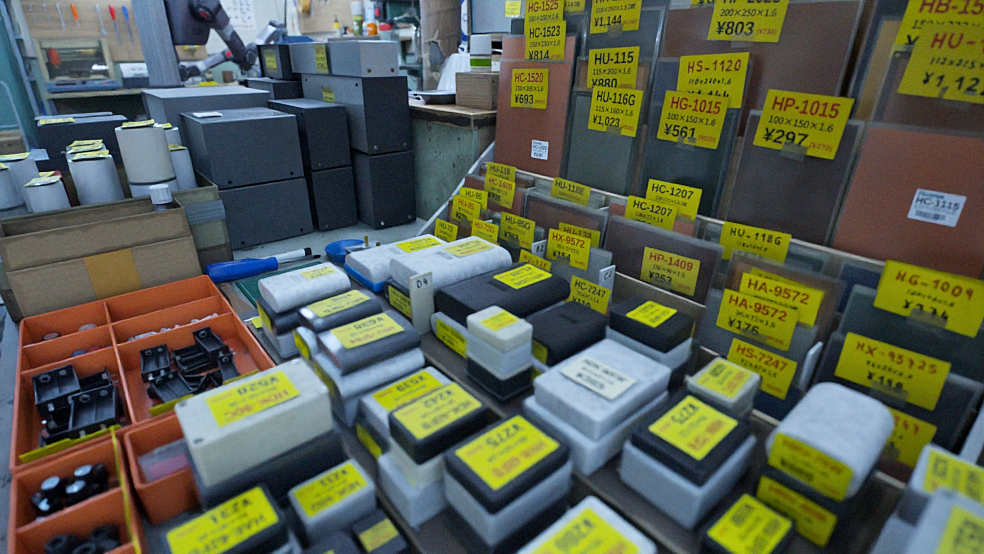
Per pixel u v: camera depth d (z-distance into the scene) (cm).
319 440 35.5
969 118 39.8
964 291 37.4
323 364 43.3
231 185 84.5
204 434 31.1
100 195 69.6
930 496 26.3
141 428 40.9
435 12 172.8
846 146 46.3
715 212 57.9
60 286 59.7
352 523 33.7
